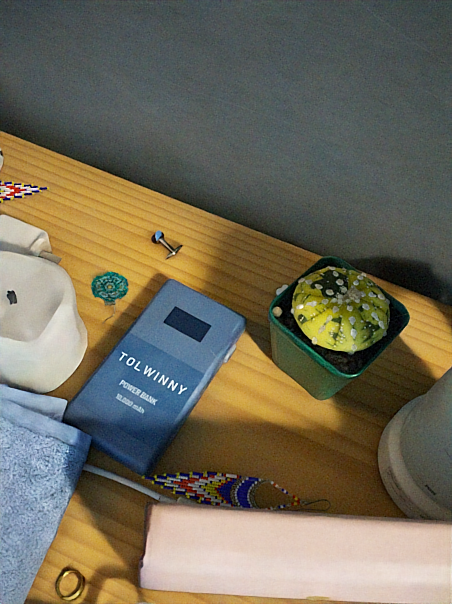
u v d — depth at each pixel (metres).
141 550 0.354
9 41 0.468
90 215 0.487
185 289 0.434
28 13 0.438
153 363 0.400
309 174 0.447
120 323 0.435
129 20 0.407
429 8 0.320
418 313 0.460
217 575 0.270
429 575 0.265
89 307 0.440
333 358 0.366
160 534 0.265
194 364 0.402
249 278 0.465
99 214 0.488
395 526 0.274
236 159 0.465
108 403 0.383
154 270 0.462
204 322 0.420
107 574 0.345
